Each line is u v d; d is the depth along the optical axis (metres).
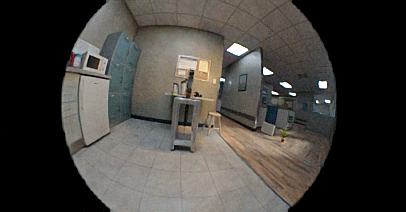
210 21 1.510
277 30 1.000
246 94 2.706
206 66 2.009
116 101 1.184
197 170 0.740
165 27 1.695
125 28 1.049
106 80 0.726
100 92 0.645
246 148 1.251
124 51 1.069
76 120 0.242
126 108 1.566
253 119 2.229
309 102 2.997
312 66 1.088
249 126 2.362
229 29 1.672
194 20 1.528
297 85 3.285
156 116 1.944
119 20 0.710
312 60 0.881
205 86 2.081
